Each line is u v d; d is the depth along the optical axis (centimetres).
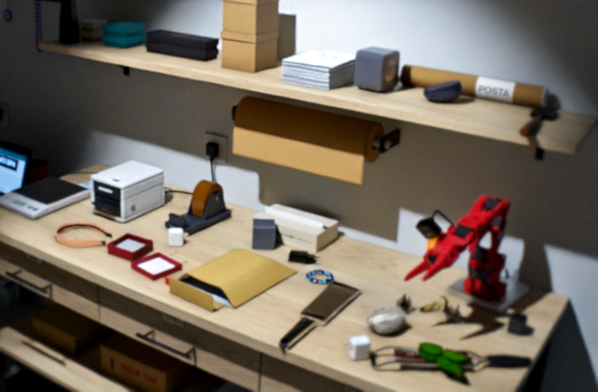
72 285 207.4
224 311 178.9
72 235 216.9
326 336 168.5
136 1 249.3
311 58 195.2
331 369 157.1
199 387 219.8
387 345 164.5
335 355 161.1
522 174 184.9
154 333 191.7
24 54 288.0
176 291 185.0
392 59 187.0
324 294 184.2
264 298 184.9
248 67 205.5
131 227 223.1
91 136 274.7
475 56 186.5
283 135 208.4
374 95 185.2
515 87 176.8
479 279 176.1
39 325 241.9
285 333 169.8
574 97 173.3
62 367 227.4
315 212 224.4
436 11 190.4
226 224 226.2
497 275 182.3
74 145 281.1
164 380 211.3
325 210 222.2
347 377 155.1
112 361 222.2
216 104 238.2
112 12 256.5
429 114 170.2
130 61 219.8
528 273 188.4
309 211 225.6
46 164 275.4
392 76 187.9
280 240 214.8
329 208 221.3
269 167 231.1
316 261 203.8
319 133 202.0
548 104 177.6
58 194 237.3
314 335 168.9
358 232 217.0
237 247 211.7
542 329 168.1
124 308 196.5
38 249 208.2
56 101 282.3
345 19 206.3
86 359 232.1
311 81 191.2
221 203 227.8
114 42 233.6
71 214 230.8
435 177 199.5
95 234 218.0
